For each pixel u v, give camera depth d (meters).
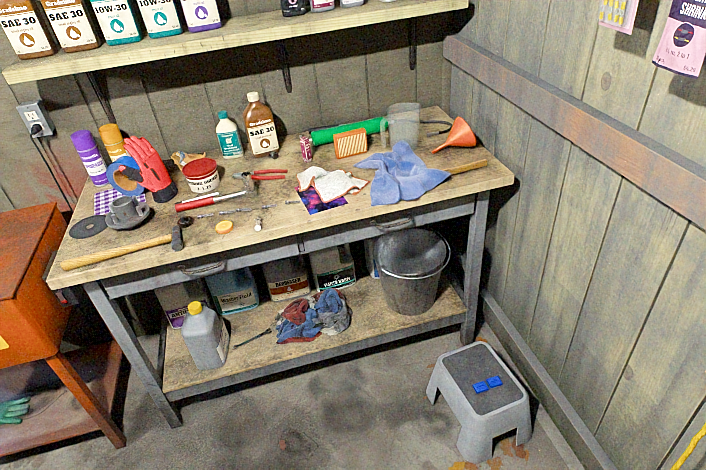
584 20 1.108
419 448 1.707
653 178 0.969
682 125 0.918
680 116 0.917
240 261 1.463
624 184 1.103
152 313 2.216
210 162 1.572
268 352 1.817
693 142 0.903
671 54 0.769
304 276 1.978
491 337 2.074
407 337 2.118
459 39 1.694
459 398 1.618
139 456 1.785
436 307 1.921
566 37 1.182
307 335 1.825
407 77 1.851
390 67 1.809
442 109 1.974
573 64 1.179
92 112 1.635
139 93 1.633
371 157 1.610
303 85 1.764
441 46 1.812
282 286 1.975
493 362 1.713
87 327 2.167
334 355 1.869
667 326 1.074
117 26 1.370
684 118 0.910
